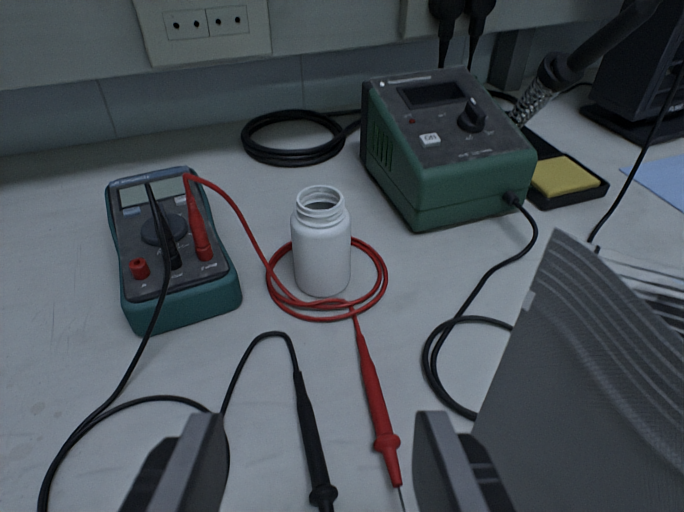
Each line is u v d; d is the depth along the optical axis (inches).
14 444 11.45
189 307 13.69
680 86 21.84
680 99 22.91
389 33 21.44
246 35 18.50
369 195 19.49
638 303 3.56
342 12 20.11
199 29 17.77
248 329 14.16
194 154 21.91
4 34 16.57
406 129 16.85
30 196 19.29
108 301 14.97
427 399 12.43
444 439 3.88
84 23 17.18
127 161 21.40
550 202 18.38
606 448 4.25
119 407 12.04
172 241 13.26
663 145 22.81
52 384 12.70
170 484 3.35
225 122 24.71
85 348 13.60
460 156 16.24
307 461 10.83
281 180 20.30
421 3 20.11
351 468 11.06
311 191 14.02
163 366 13.15
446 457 3.68
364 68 25.46
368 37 21.22
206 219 15.64
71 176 20.44
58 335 13.95
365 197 19.38
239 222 18.07
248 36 18.55
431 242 17.25
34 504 10.43
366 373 12.55
